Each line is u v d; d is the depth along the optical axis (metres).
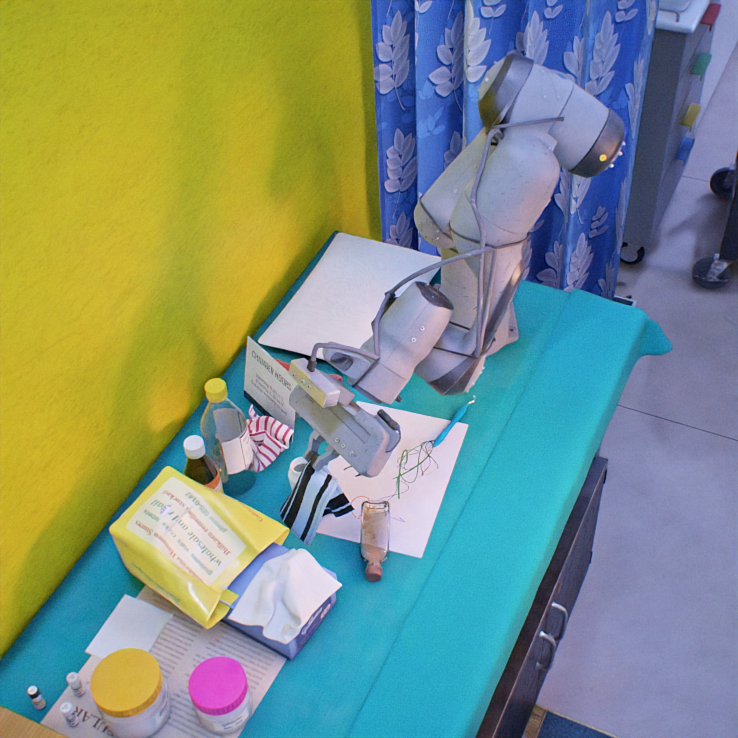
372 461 1.566
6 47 1.308
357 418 1.599
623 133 1.523
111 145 1.552
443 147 2.346
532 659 2.217
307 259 2.282
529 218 1.508
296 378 1.550
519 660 2.077
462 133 2.387
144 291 1.740
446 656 1.611
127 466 1.847
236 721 1.520
